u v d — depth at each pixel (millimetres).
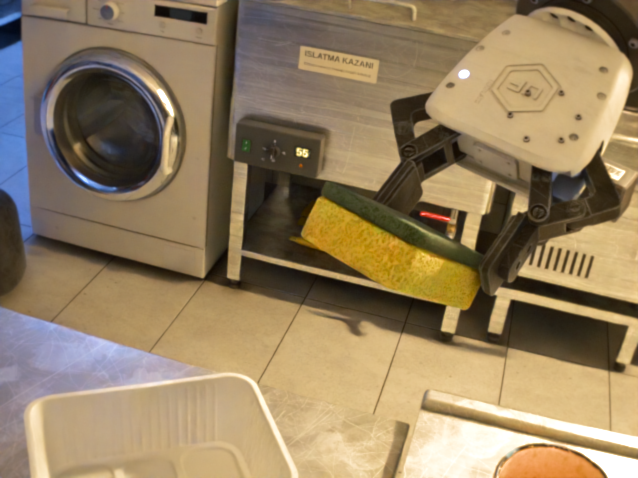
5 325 799
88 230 2491
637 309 2194
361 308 2432
